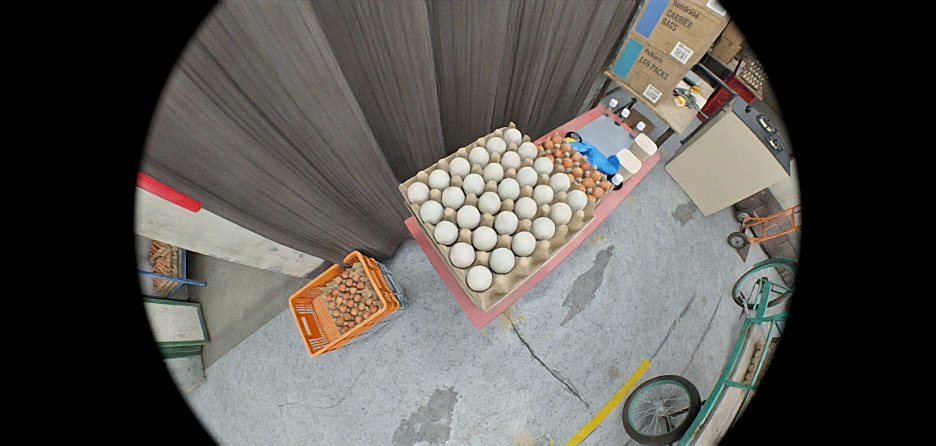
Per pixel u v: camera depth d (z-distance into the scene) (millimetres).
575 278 1322
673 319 1171
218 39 172
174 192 223
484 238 342
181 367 801
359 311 920
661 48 691
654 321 1179
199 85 183
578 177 642
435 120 615
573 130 852
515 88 763
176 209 307
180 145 226
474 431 972
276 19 188
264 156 353
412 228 679
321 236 738
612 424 936
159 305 802
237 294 1243
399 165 779
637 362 1082
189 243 383
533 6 462
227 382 965
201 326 1069
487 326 1221
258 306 1220
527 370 1113
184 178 256
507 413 1013
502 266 329
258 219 467
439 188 399
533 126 1126
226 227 457
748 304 956
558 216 364
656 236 1425
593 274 1328
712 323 1123
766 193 1164
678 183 1612
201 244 417
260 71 256
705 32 486
